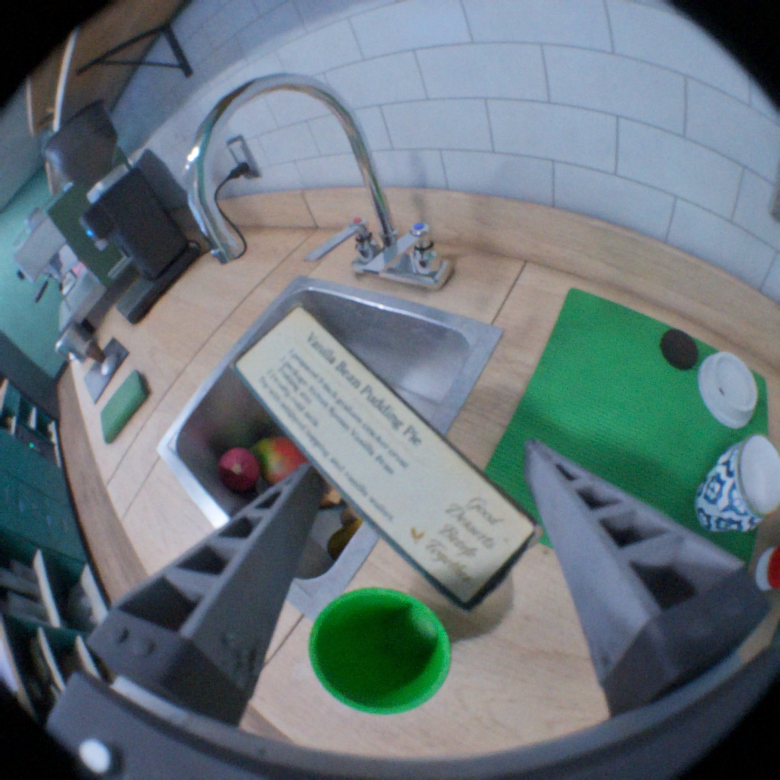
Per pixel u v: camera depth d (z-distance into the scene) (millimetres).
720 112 97
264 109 412
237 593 56
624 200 273
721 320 265
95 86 264
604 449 268
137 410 488
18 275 482
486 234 428
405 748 169
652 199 245
